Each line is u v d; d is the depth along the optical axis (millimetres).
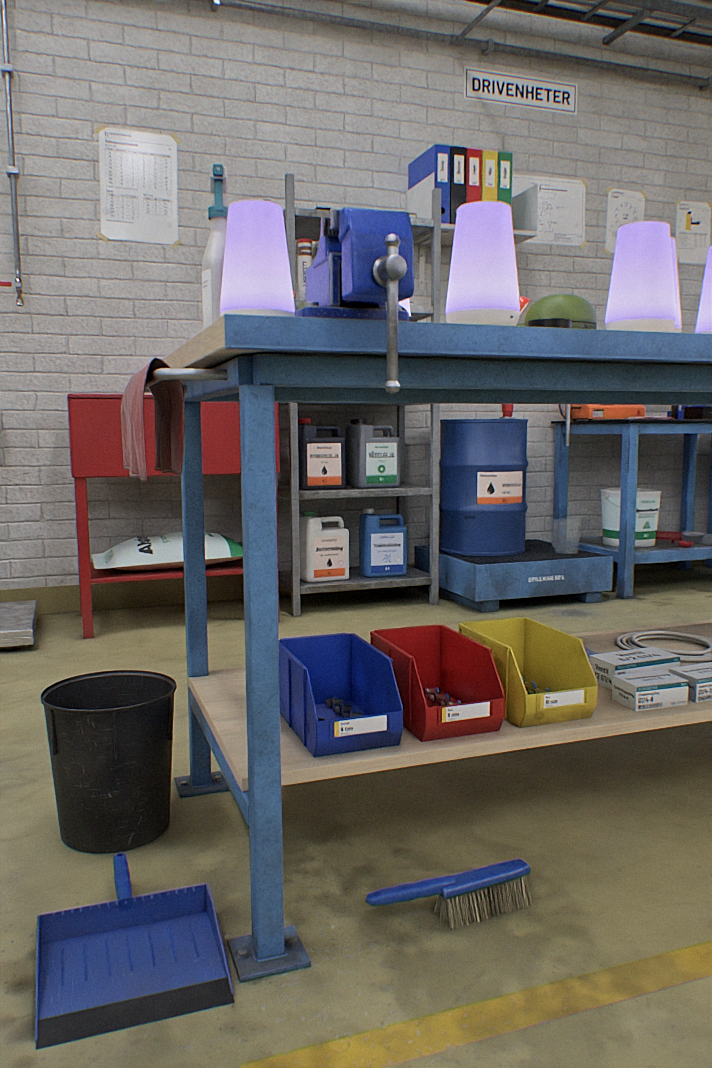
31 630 2789
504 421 3483
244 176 3460
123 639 2958
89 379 3349
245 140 3445
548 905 1288
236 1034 1017
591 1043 998
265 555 1081
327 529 3419
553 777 1763
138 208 3335
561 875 1375
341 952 1175
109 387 3378
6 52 3063
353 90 3571
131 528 3473
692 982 1107
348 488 3438
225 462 3052
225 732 1369
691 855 1437
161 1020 1041
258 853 1127
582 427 3844
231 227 1176
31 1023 1037
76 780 1432
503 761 1849
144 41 3271
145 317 3393
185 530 1641
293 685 1359
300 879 1367
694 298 4291
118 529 3456
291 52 3465
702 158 4207
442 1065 965
